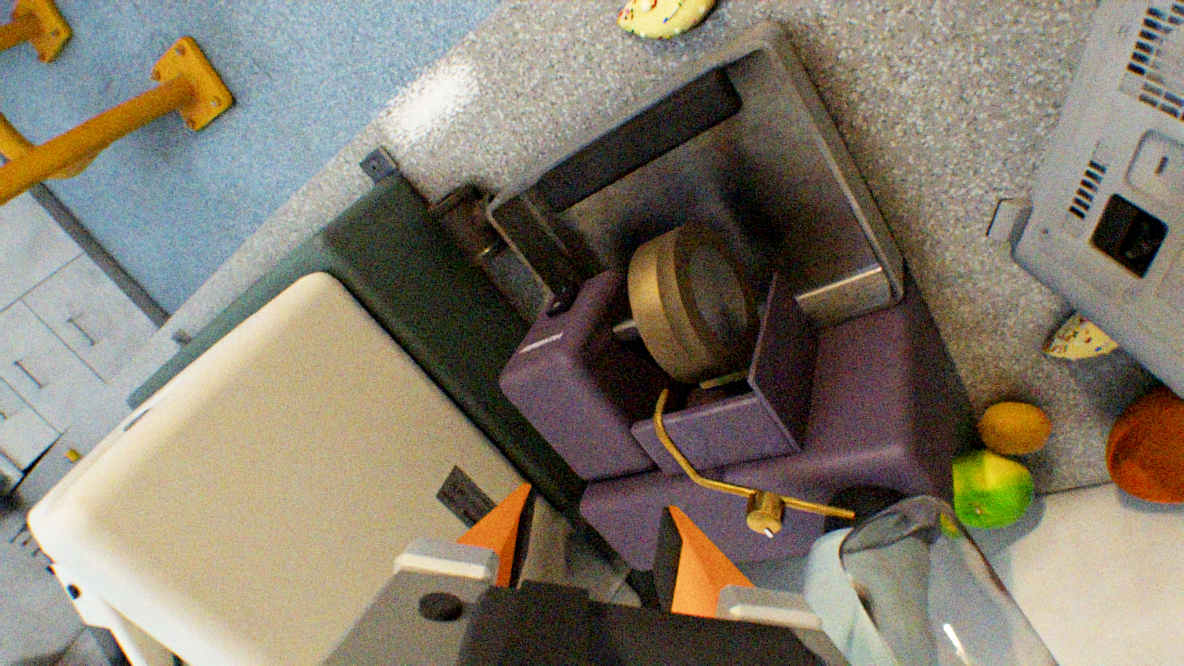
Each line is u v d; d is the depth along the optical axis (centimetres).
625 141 42.1
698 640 6.5
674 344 39.3
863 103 42.9
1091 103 30.9
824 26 40.7
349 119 173.0
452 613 8.6
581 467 49.4
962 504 54.9
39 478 194.0
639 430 43.6
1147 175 29.2
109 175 226.0
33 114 219.5
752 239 50.8
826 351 46.0
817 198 46.9
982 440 57.3
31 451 216.4
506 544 13.9
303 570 42.6
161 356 101.9
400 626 8.2
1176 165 27.6
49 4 179.0
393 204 57.8
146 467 37.1
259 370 44.4
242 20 163.3
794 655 6.4
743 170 47.5
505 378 46.3
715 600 12.4
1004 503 52.8
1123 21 28.0
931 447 38.3
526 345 48.2
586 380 43.4
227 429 41.5
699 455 43.0
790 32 41.6
